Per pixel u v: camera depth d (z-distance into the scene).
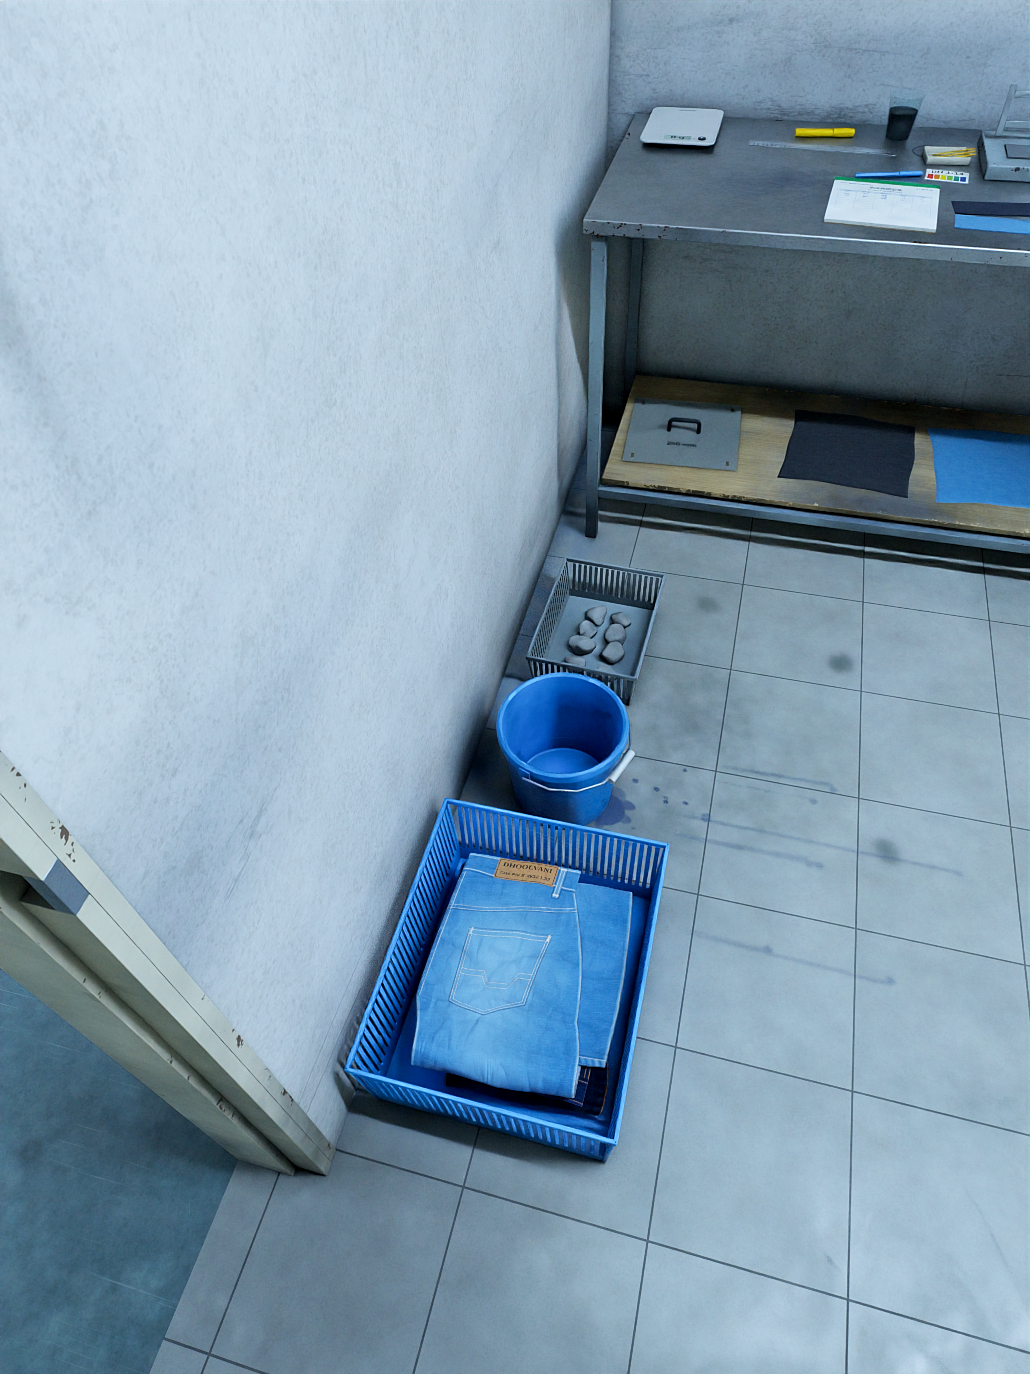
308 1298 1.341
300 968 1.193
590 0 1.829
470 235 1.356
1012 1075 1.508
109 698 0.707
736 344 2.550
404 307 1.154
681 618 2.230
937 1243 1.357
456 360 1.392
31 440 0.584
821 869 1.769
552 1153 1.457
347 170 0.941
